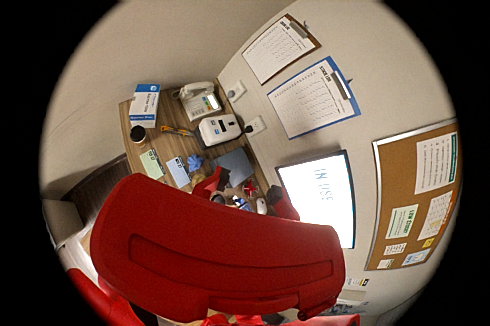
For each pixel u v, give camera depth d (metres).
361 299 0.339
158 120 0.445
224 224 0.067
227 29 0.283
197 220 0.062
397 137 0.193
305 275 0.059
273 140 0.584
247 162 0.602
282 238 0.075
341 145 0.377
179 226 0.054
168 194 0.064
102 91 0.166
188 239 0.052
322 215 0.447
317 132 0.425
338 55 0.225
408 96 0.107
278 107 0.474
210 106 0.590
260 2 0.159
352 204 0.336
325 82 0.305
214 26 0.244
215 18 0.204
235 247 0.059
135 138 0.298
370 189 0.338
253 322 0.177
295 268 0.062
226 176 0.110
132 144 0.358
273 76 0.417
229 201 0.615
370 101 0.234
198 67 0.460
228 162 0.535
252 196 0.713
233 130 0.552
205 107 0.575
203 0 0.100
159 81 0.393
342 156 0.314
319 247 0.078
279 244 0.070
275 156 0.617
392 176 0.244
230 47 0.408
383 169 0.270
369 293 0.353
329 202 0.404
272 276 0.054
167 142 0.467
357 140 0.325
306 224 0.093
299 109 0.420
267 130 0.581
